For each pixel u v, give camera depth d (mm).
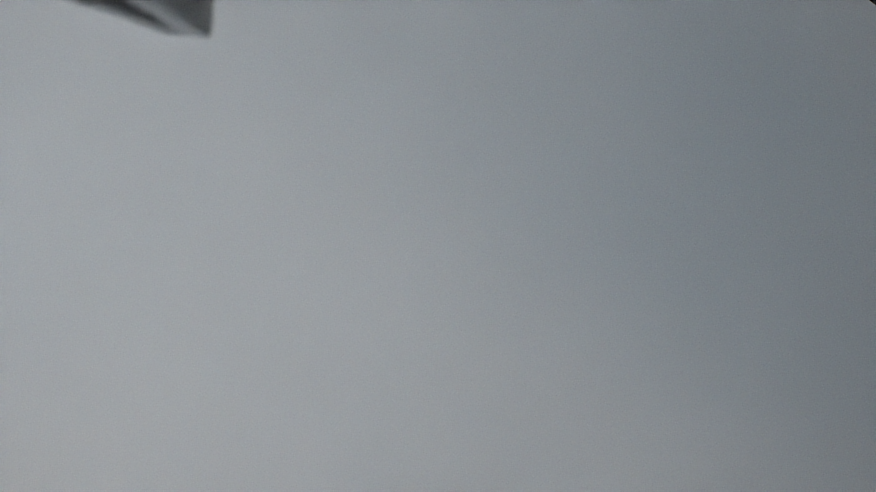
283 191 301
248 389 279
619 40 356
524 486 293
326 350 289
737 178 351
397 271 303
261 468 273
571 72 346
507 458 294
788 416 326
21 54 292
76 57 297
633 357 317
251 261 291
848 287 350
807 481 320
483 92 333
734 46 371
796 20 384
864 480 326
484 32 341
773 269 343
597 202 332
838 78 381
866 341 345
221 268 288
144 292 280
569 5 355
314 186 305
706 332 327
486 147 326
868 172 370
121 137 292
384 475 282
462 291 307
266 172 302
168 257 285
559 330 312
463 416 294
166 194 291
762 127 362
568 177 332
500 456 294
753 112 363
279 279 292
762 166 356
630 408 311
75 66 296
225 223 293
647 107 350
